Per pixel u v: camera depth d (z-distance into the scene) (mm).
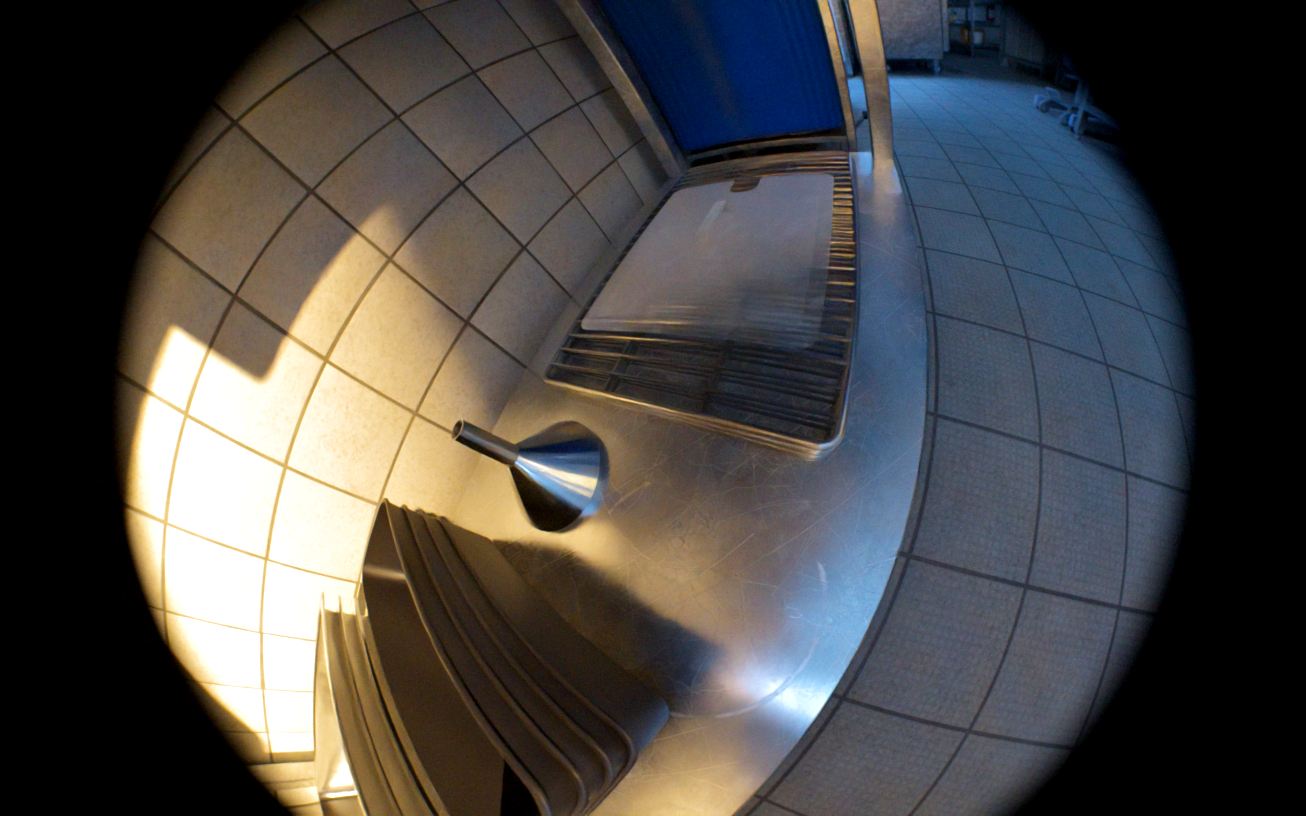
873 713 174
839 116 311
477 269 359
